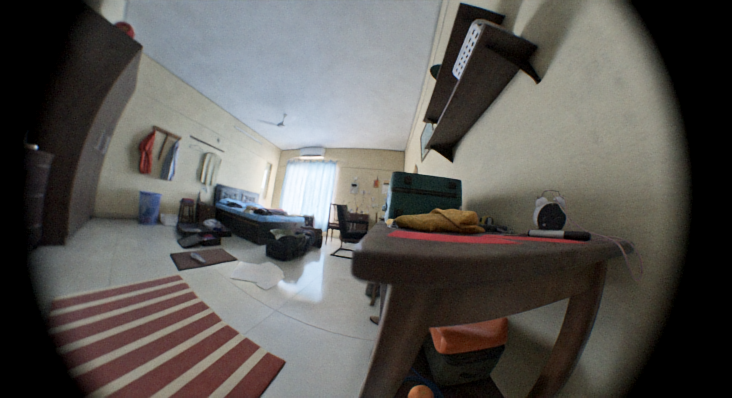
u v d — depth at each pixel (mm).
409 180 584
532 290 73
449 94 722
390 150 4164
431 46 979
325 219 4148
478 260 66
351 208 4153
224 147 2516
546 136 184
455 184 544
